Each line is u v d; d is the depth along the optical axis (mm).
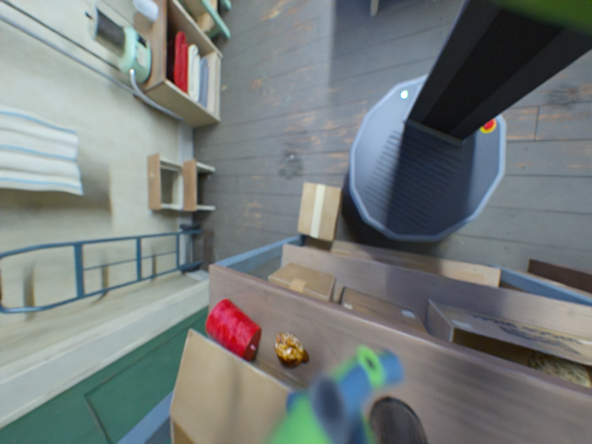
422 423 224
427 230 671
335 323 275
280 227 1293
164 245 1573
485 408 193
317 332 290
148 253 1452
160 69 1063
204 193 1689
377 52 935
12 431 584
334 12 1030
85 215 1082
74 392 730
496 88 387
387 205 732
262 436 185
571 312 384
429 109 562
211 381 230
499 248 749
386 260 858
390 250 874
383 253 890
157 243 1514
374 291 591
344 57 1018
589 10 75
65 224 1006
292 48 1174
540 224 685
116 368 857
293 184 1224
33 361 665
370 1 937
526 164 695
